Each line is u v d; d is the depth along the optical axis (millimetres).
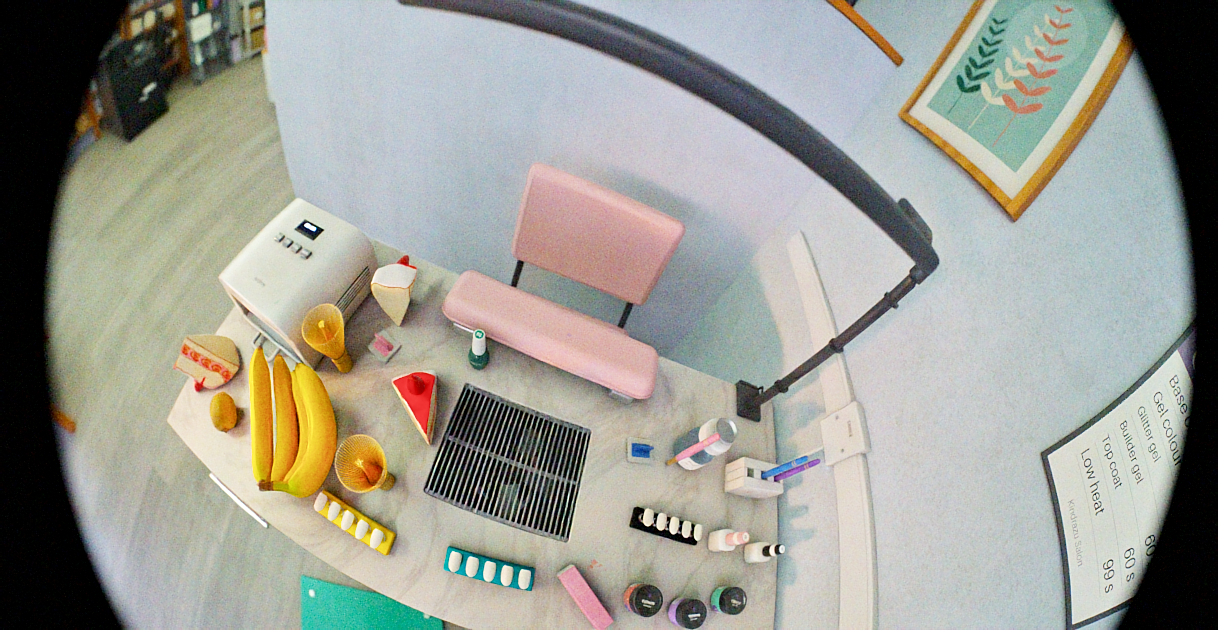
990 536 179
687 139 812
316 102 768
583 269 884
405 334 469
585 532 415
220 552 412
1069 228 150
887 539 322
